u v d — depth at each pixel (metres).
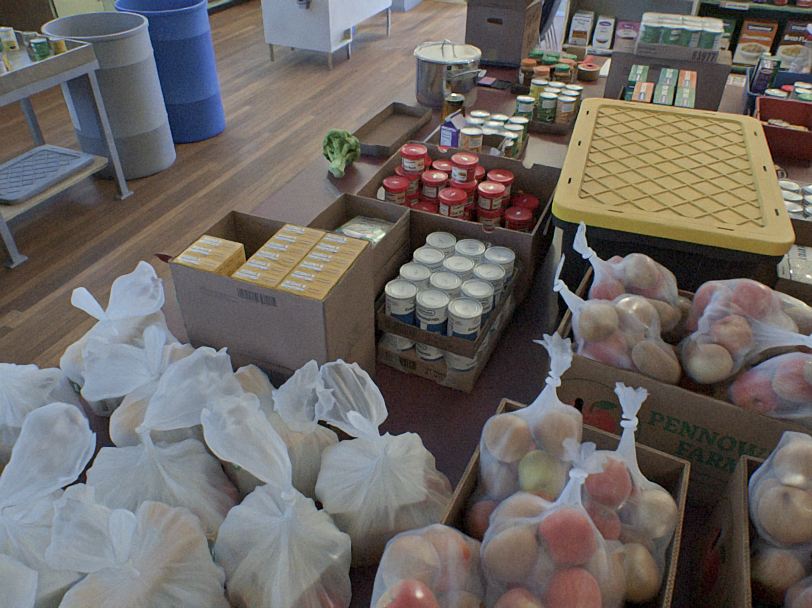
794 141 2.428
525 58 3.301
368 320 1.338
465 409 1.420
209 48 4.178
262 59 5.807
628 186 1.504
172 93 4.129
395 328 1.444
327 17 5.300
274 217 2.071
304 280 1.148
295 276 1.156
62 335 2.766
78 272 3.138
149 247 3.323
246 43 6.190
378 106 4.931
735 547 0.894
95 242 3.354
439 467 1.294
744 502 0.914
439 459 1.310
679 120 1.824
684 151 1.665
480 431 1.370
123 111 3.668
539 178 1.888
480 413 1.411
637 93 2.201
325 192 2.210
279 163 4.123
